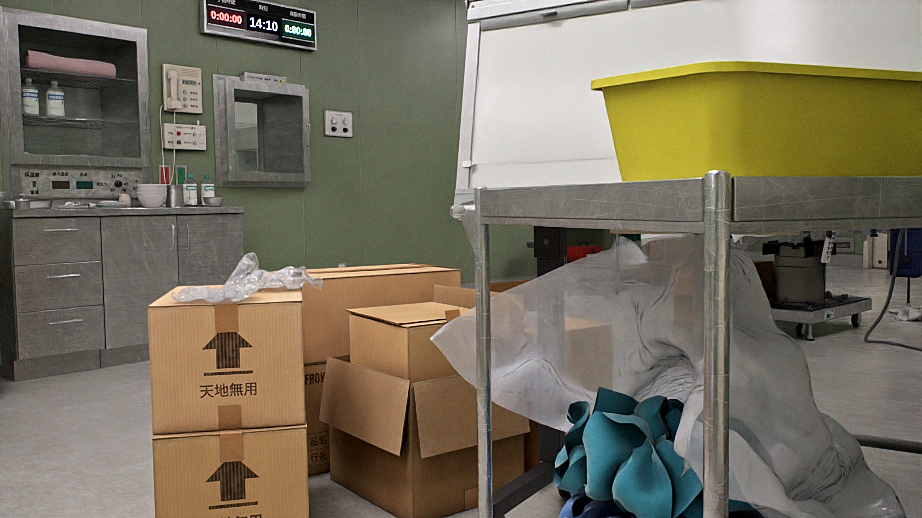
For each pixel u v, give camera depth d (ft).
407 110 19.117
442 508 6.608
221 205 15.508
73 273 12.485
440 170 20.028
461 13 20.421
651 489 3.647
